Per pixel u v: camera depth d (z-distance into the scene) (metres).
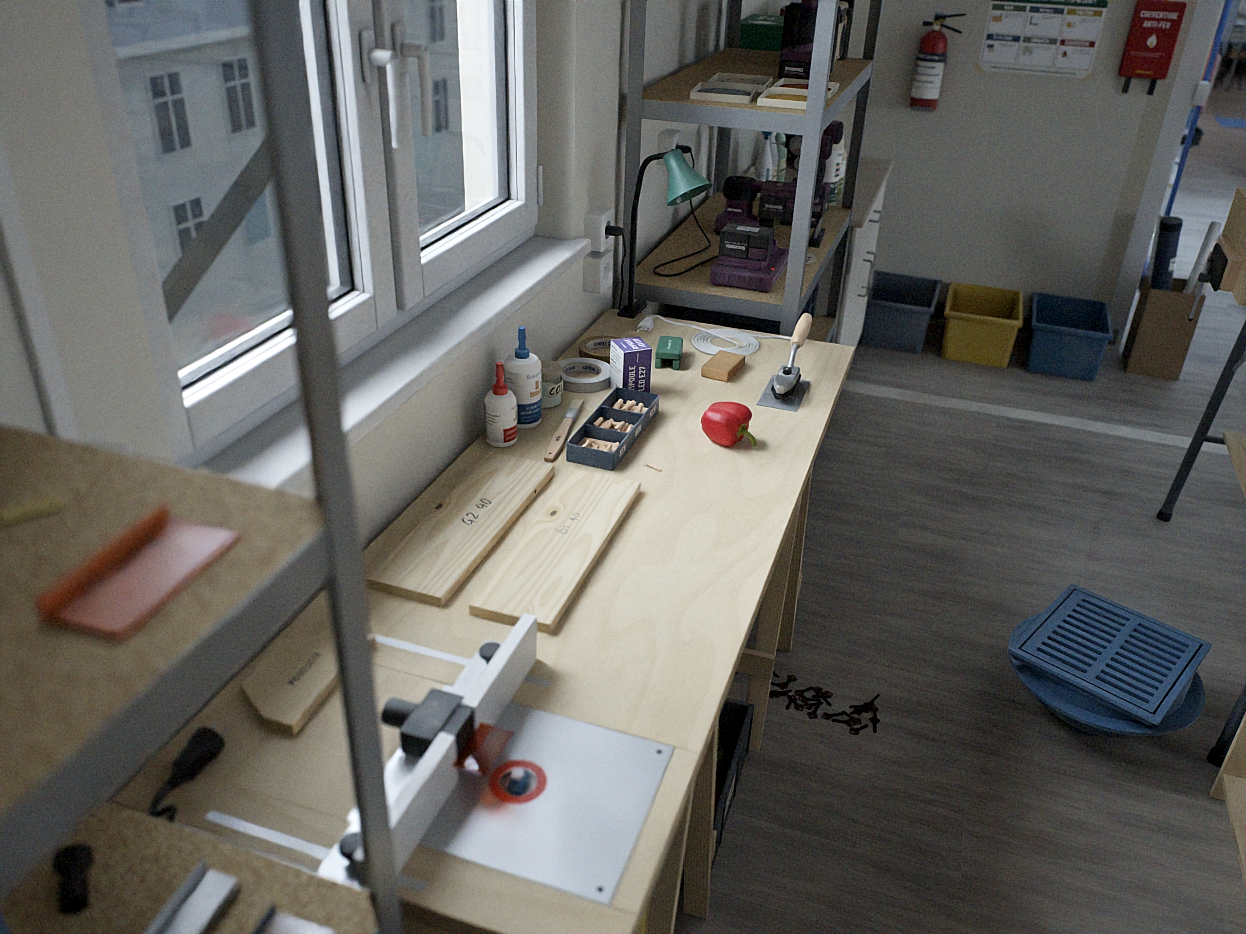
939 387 4.003
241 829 1.078
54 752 0.495
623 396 1.970
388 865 0.868
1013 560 2.978
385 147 1.546
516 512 1.612
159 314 1.146
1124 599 2.830
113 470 0.727
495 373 1.769
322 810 1.104
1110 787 2.229
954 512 3.199
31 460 0.735
